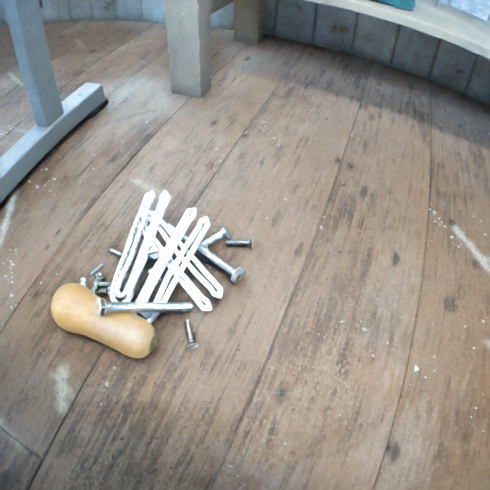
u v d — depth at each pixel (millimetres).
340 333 451
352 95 784
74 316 396
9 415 361
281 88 782
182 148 647
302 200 581
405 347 439
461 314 467
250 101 744
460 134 730
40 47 501
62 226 536
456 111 792
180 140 660
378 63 908
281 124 698
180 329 449
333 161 640
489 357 426
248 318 461
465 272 509
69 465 337
